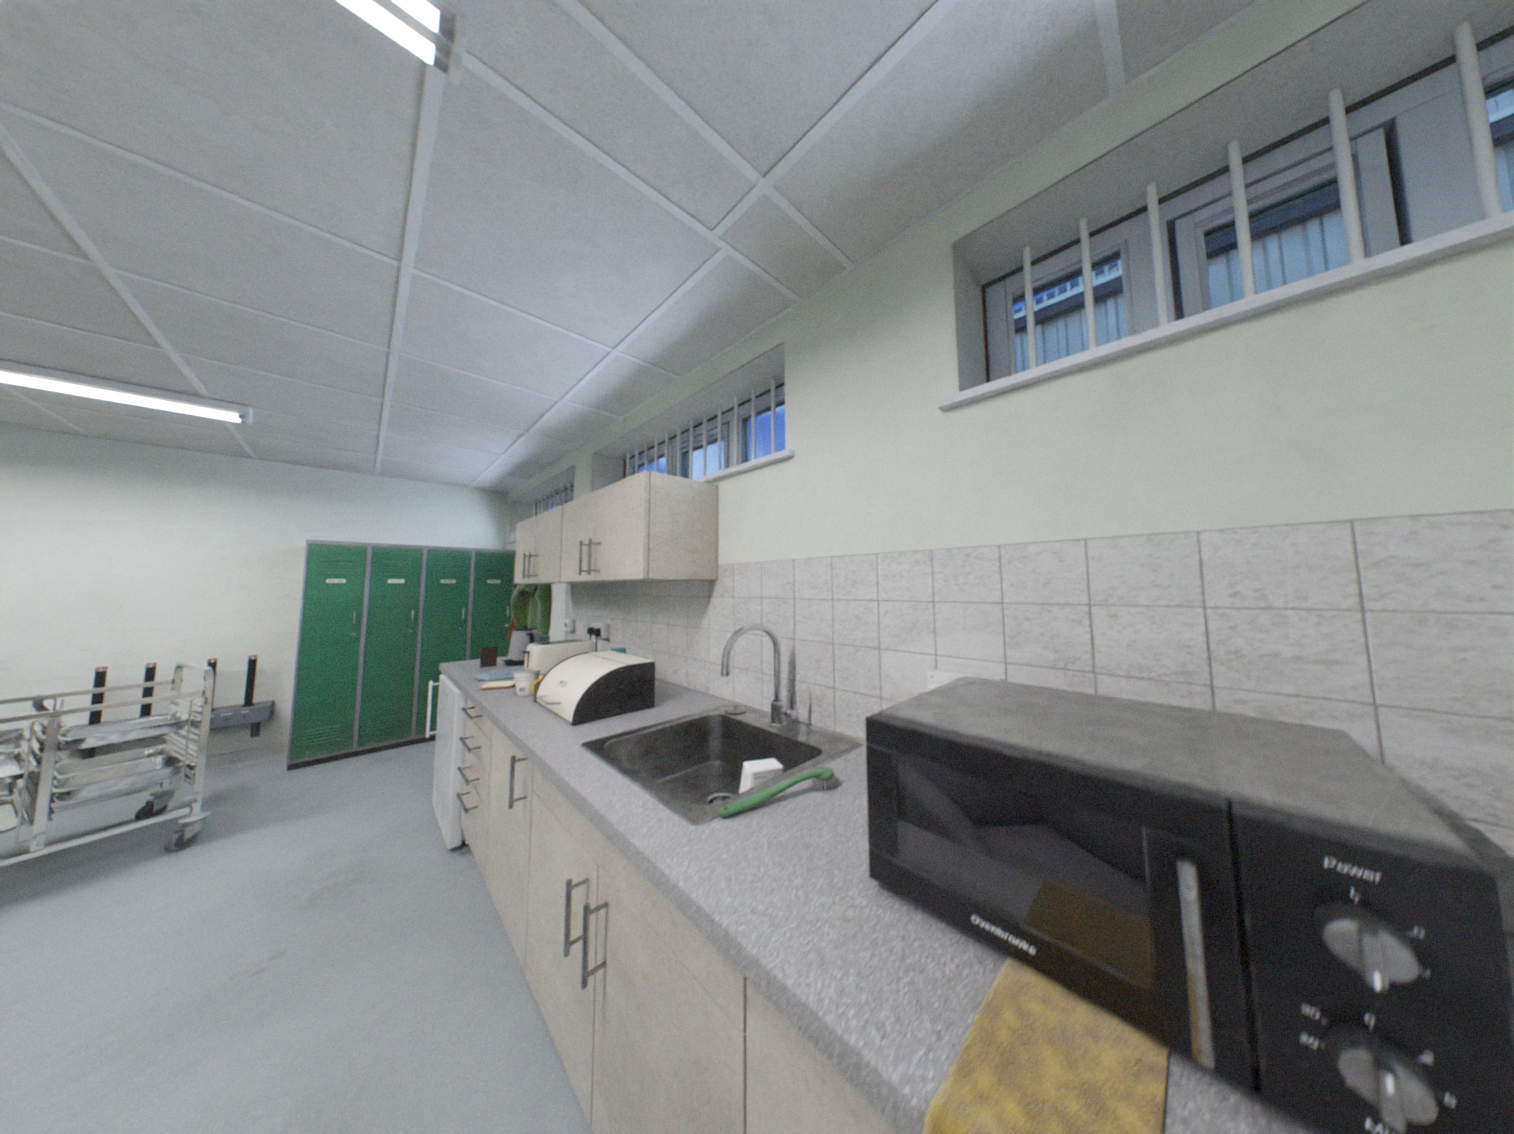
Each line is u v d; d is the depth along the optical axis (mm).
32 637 2308
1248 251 747
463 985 1209
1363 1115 283
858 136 847
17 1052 1041
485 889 1594
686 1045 596
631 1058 700
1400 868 278
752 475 1460
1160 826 360
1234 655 638
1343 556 572
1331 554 579
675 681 1737
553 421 2284
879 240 1102
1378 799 342
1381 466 554
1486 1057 254
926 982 421
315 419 2235
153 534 2600
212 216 1018
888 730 547
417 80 748
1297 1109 302
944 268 1001
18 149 858
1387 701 541
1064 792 410
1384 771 393
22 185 937
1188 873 316
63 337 1498
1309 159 758
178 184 937
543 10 659
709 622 1593
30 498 2330
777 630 1332
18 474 2311
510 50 707
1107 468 759
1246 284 747
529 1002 1158
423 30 650
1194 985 311
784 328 1385
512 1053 1031
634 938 715
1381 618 548
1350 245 669
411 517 3474
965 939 472
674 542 1442
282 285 1250
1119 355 751
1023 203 891
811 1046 443
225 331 1470
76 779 1799
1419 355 538
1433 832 297
